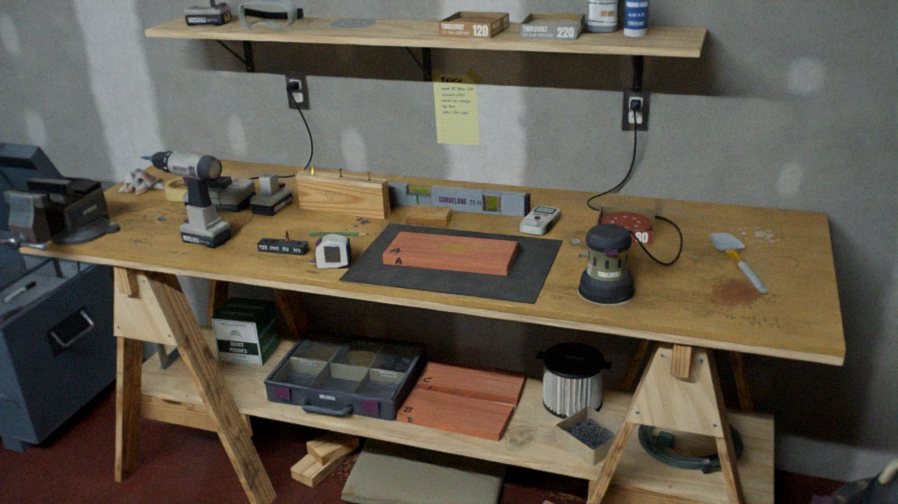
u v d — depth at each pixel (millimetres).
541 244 2065
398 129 2480
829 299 1784
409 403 2391
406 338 2813
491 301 1833
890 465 1779
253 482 2470
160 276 2241
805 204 2194
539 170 2393
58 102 2849
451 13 2274
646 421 1887
